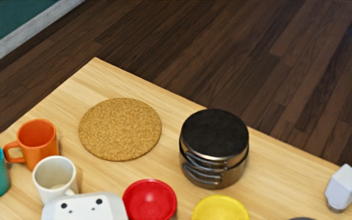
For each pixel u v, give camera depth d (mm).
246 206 848
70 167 864
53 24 2902
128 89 1147
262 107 2201
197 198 872
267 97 2256
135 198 864
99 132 1020
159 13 2940
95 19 2924
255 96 2268
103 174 935
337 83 2298
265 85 2329
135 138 1000
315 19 2783
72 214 684
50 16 2887
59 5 2928
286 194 862
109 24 2869
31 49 2698
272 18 2821
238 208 809
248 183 892
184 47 2635
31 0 2725
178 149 979
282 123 2105
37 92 2386
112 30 2814
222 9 2937
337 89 2262
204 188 890
